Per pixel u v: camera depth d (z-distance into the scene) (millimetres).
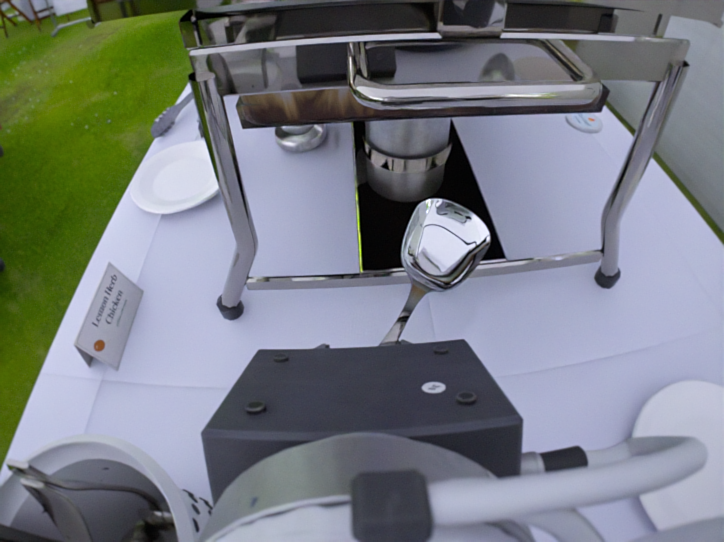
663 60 203
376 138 431
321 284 332
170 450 260
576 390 281
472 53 202
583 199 452
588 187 467
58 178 1750
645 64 205
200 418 282
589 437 249
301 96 289
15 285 1229
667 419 240
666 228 403
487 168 507
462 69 208
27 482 109
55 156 1903
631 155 253
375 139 434
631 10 227
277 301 371
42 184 1718
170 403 291
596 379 285
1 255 1362
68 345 327
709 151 1307
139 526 188
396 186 405
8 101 2493
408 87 172
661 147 1604
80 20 3898
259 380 123
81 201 1597
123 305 346
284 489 60
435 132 412
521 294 360
